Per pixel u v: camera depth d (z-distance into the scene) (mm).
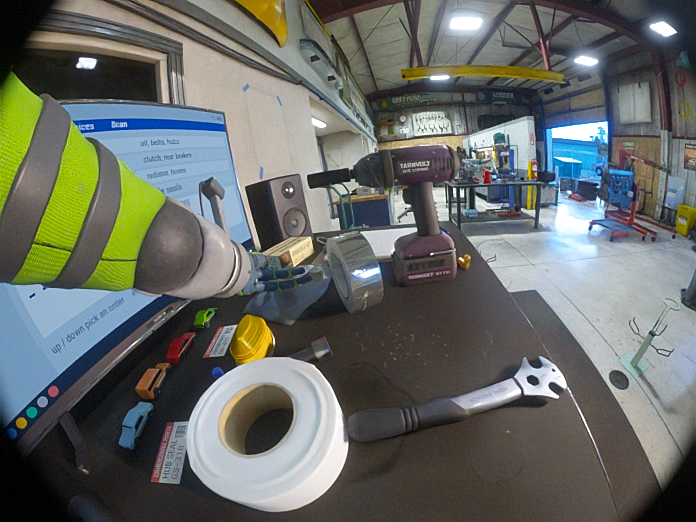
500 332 260
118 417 161
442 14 3071
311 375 199
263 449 163
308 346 310
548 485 77
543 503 66
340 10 2411
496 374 203
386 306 376
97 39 221
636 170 2765
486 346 246
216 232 173
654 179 2217
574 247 2319
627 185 1882
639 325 866
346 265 306
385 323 334
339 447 142
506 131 4690
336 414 155
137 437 138
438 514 91
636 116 2153
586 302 1374
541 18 2239
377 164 341
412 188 372
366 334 318
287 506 100
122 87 789
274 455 121
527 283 1914
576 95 4162
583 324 1188
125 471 96
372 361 267
